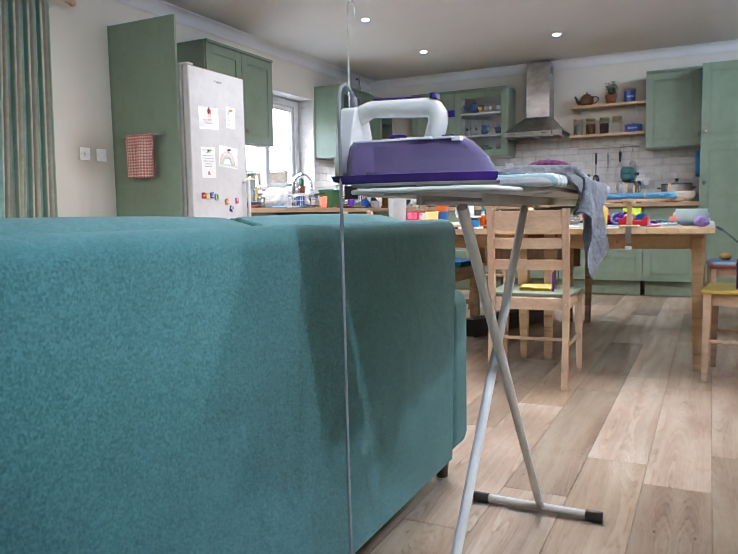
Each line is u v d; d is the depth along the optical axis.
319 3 5.238
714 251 6.399
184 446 0.988
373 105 1.161
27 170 4.139
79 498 0.824
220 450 1.063
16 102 4.012
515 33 6.217
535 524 1.848
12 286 0.731
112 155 4.831
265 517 1.184
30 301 0.752
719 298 3.275
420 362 1.801
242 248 1.091
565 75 7.390
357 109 1.170
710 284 3.530
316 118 7.256
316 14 5.523
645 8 5.519
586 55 7.145
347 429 1.172
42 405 0.772
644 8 5.519
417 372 1.785
